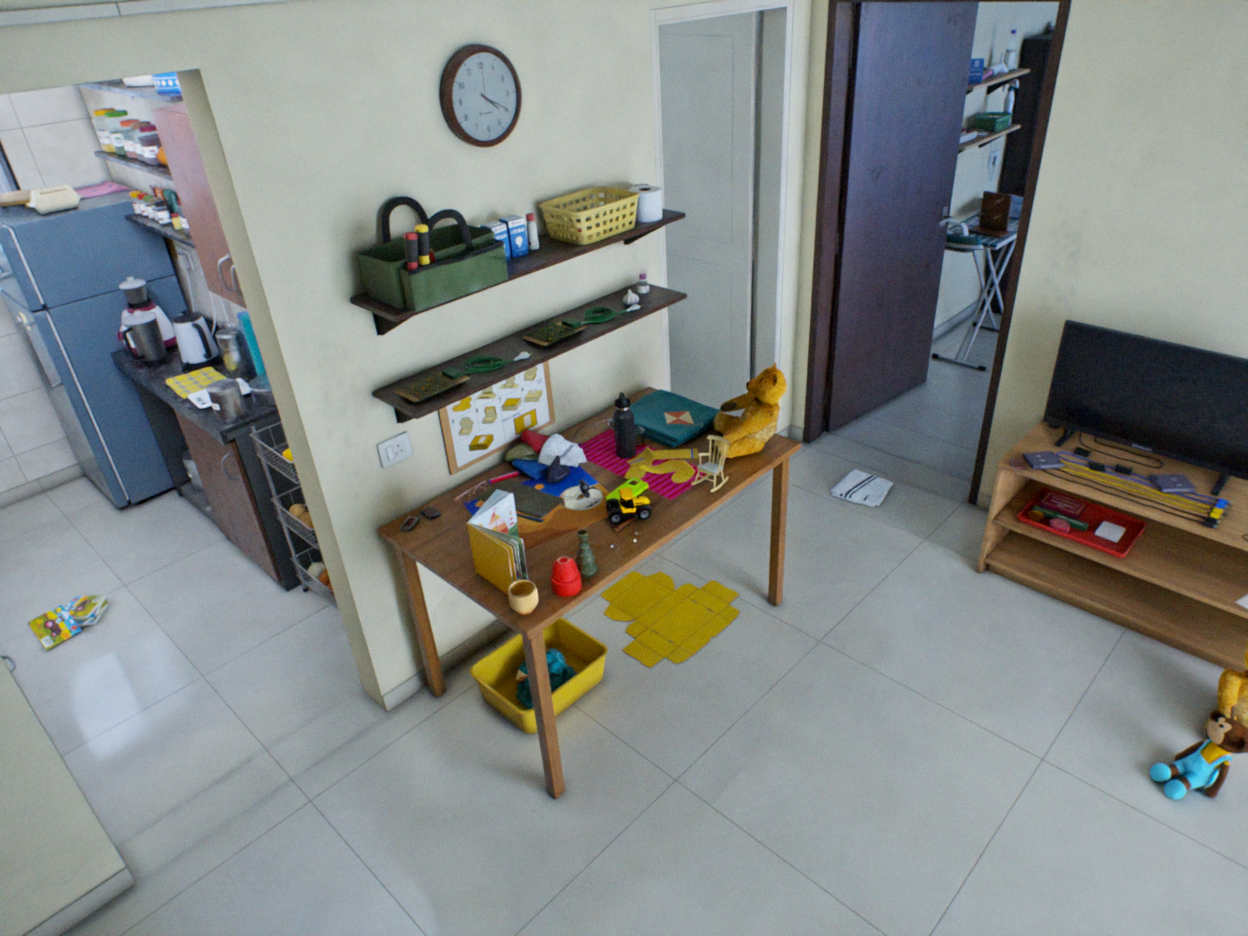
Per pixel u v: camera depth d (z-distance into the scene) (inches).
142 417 164.68
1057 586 131.24
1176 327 120.78
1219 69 105.63
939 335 220.62
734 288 164.36
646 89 118.18
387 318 91.31
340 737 116.98
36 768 87.19
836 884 95.23
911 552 145.19
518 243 104.38
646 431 123.98
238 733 118.54
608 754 112.17
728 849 99.57
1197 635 120.84
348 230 92.91
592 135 113.78
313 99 85.63
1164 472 123.54
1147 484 121.04
